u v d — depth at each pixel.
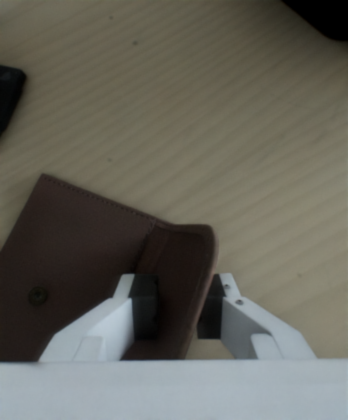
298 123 0.150
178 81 0.157
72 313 0.119
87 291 0.121
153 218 0.133
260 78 0.157
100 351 0.057
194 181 0.142
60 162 0.146
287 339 0.060
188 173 0.143
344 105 0.152
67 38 0.165
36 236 0.128
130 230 0.130
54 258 0.125
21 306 0.120
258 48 0.162
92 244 0.126
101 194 0.141
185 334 0.072
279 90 0.155
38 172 0.145
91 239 0.127
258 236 0.135
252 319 0.067
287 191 0.140
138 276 0.091
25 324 0.118
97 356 0.055
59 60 0.162
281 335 0.061
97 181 0.143
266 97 0.154
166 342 0.081
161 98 0.155
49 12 0.170
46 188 0.138
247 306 0.073
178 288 0.091
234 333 0.075
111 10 0.170
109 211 0.134
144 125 0.151
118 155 0.146
